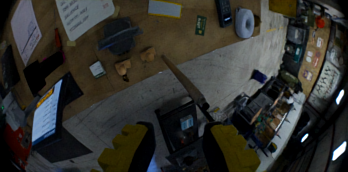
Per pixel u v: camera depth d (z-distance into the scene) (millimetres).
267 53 2638
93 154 1763
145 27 354
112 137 1744
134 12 311
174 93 1818
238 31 492
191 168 1879
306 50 2274
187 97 1991
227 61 1975
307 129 2688
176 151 1182
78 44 268
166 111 1952
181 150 1157
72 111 359
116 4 270
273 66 3414
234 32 522
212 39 491
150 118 1881
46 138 111
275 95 3730
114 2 264
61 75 273
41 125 124
